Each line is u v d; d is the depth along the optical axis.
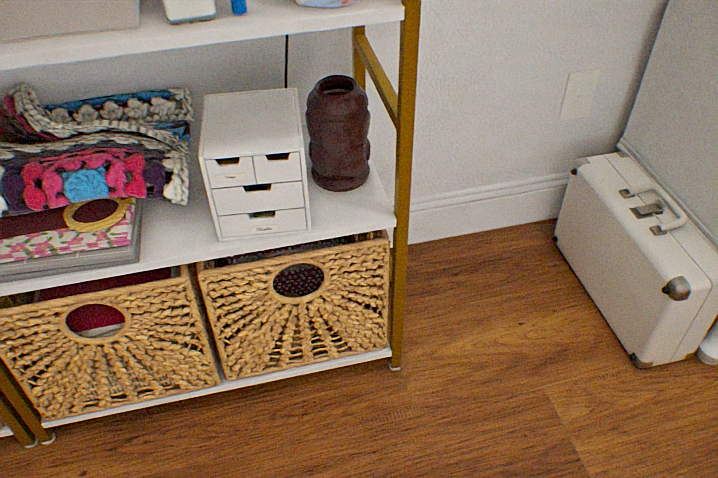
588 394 1.218
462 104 1.290
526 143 1.403
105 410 1.138
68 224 0.902
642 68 1.334
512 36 1.208
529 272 1.446
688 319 1.153
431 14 1.138
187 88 1.090
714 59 1.100
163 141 1.008
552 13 1.194
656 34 1.282
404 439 1.158
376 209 0.994
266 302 1.050
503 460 1.126
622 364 1.265
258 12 0.738
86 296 0.941
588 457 1.127
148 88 1.110
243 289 1.014
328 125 0.937
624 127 1.439
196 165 1.083
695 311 1.139
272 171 0.870
